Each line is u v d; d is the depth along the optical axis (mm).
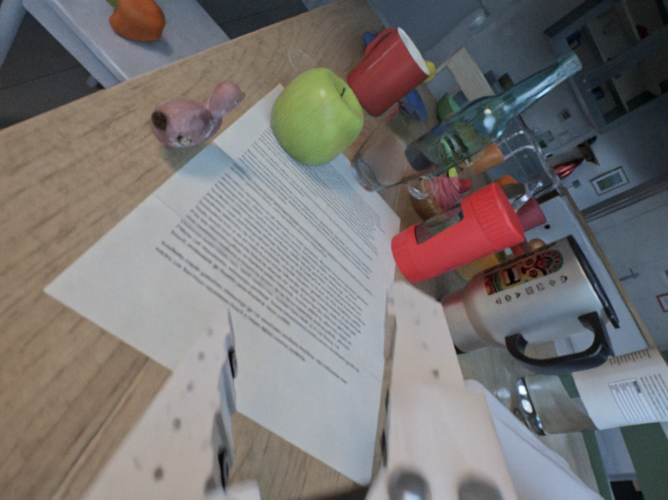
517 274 316
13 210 142
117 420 137
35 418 120
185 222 201
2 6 581
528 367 294
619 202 3321
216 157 242
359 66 496
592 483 557
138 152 198
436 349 87
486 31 2663
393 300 110
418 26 2768
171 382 79
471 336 347
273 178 280
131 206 181
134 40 633
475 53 2784
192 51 745
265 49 368
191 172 220
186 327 174
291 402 201
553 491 305
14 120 840
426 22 2739
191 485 57
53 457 119
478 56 2793
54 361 131
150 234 181
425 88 976
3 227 137
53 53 994
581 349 1464
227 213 227
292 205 283
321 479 194
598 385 408
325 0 2780
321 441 204
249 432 175
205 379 80
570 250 293
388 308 104
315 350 232
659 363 378
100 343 144
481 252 331
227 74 296
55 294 139
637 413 384
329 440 209
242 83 307
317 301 255
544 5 2496
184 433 67
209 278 196
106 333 148
